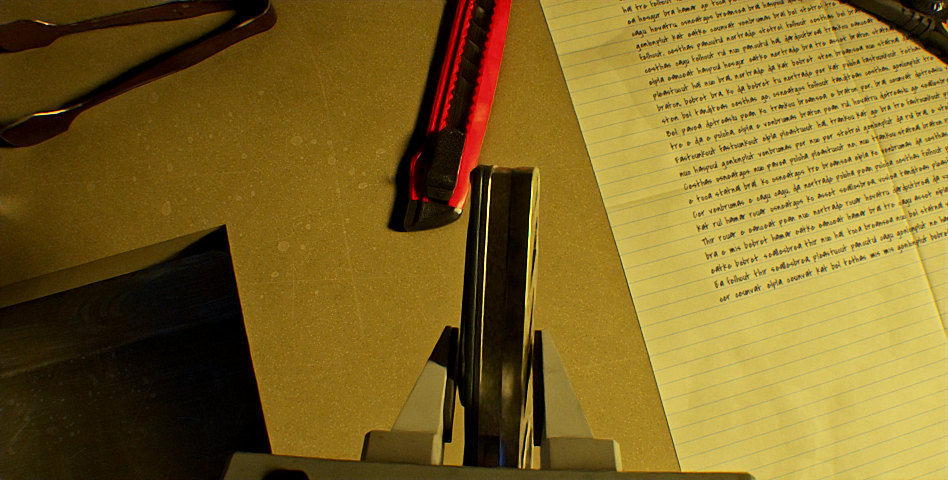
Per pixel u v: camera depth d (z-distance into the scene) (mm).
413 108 358
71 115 349
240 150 356
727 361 331
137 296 435
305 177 353
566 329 336
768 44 361
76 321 456
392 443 163
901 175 346
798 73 358
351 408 331
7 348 480
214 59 366
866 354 330
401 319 338
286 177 353
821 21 363
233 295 507
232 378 560
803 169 348
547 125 355
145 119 361
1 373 561
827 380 328
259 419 553
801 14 364
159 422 554
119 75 366
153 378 561
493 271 185
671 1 367
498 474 144
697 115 354
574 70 360
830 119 353
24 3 377
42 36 360
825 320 333
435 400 180
